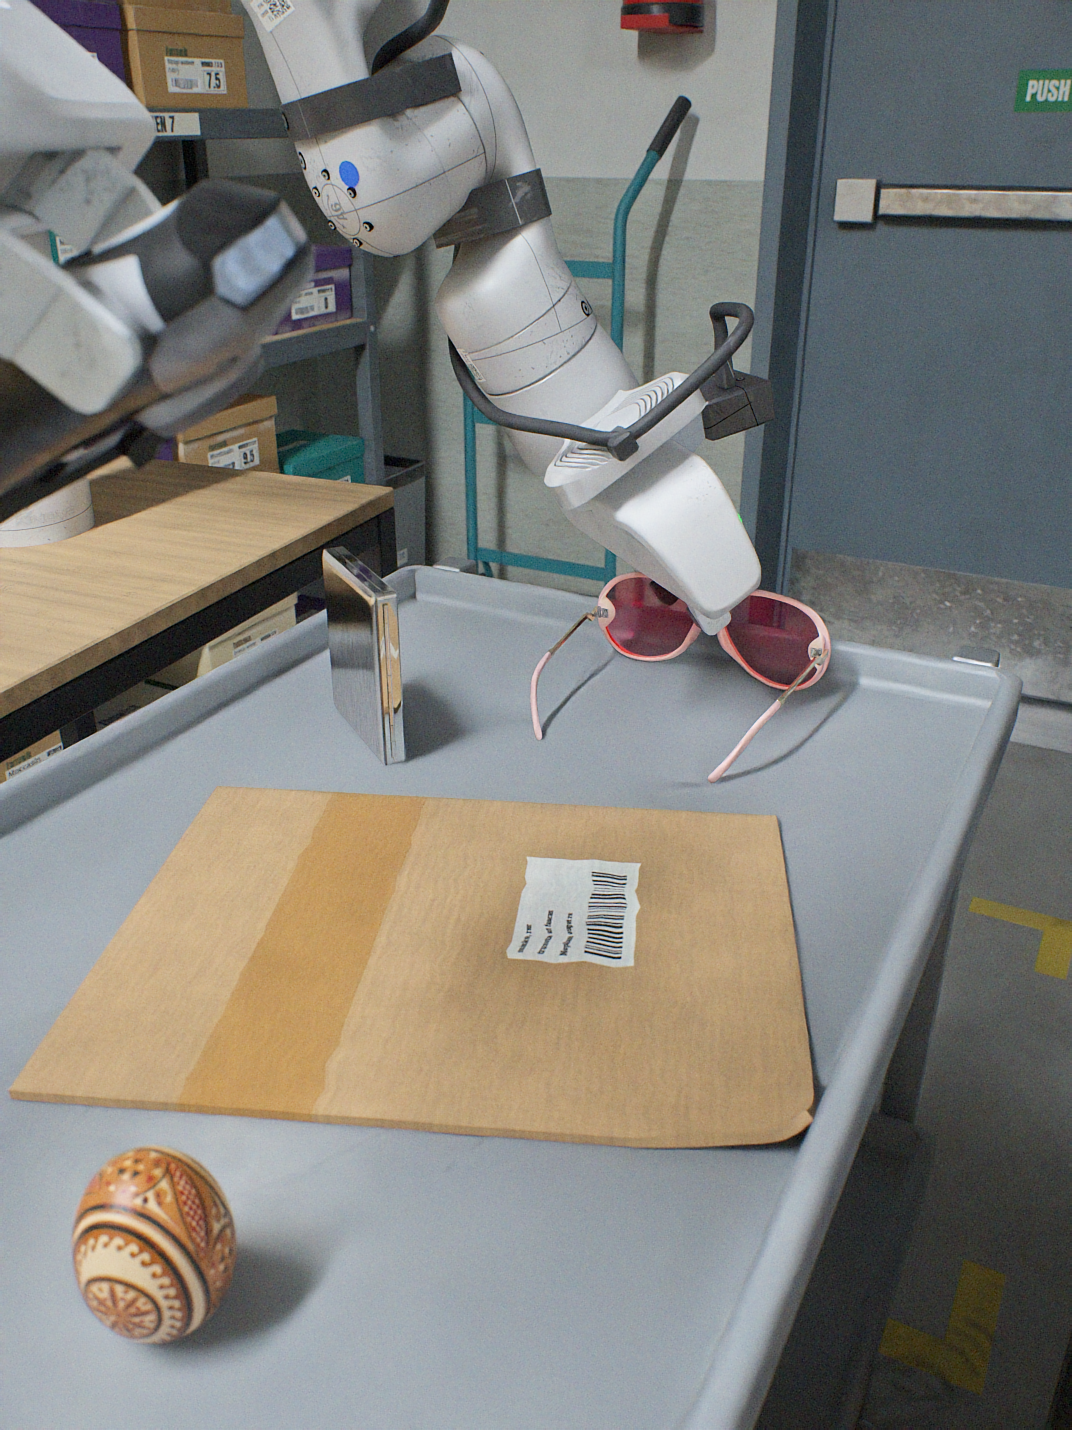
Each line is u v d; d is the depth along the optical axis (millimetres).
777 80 2234
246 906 523
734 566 621
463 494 2903
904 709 706
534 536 2856
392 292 2783
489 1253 368
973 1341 1281
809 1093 414
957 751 659
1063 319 2359
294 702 717
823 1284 764
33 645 697
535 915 516
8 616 738
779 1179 394
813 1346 726
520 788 624
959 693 712
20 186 287
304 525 901
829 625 2824
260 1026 454
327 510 935
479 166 574
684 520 608
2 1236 375
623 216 2231
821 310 2563
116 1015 459
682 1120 409
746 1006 463
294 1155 403
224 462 2124
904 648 2760
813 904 531
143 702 2200
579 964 486
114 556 838
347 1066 434
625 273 2511
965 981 1815
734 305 624
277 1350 340
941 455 2563
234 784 629
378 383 2436
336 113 532
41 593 773
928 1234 1404
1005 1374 1247
